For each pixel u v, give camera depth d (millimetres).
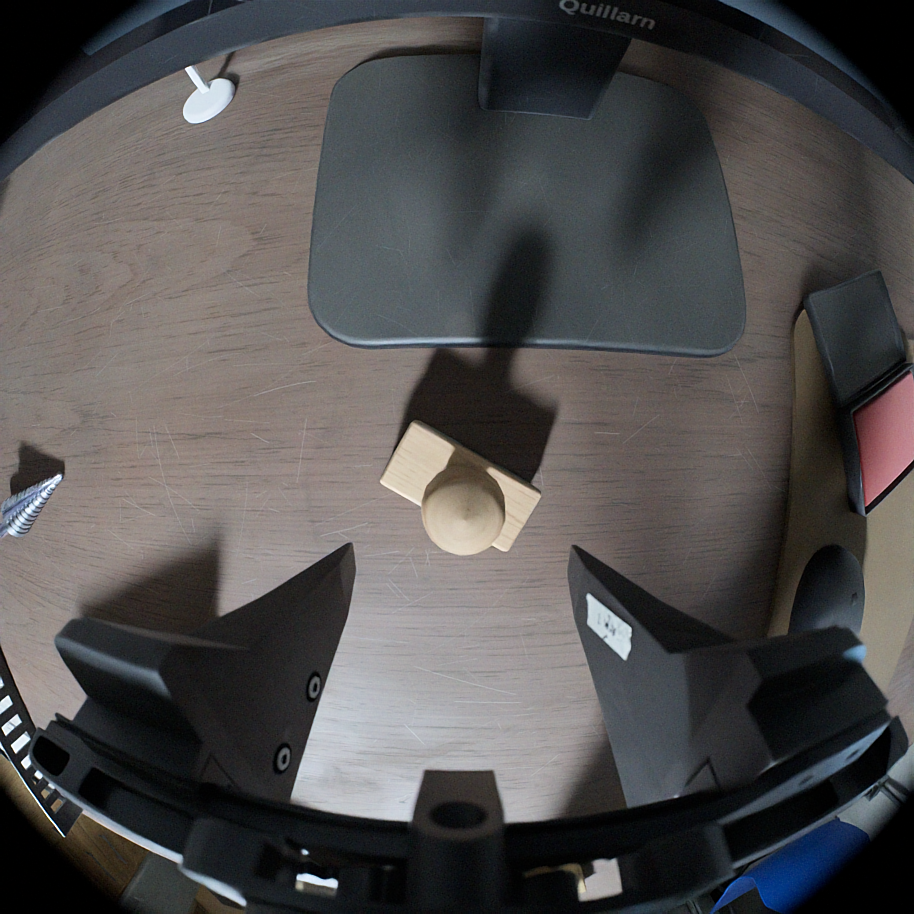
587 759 218
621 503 201
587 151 171
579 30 100
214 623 74
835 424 194
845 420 184
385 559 202
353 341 180
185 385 193
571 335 180
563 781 220
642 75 175
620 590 93
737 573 207
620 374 195
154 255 184
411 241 175
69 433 194
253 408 194
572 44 110
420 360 193
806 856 501
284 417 195
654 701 70
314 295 177
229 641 69
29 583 204
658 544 204
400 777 217
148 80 70
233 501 199
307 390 194
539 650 209
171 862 991
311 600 92
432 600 205
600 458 199
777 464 201
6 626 209
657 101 166
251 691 66
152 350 190
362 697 211
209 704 54
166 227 183
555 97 150
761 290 191
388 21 169
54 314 185
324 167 170
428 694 211
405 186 172
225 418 195
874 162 175
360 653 208
